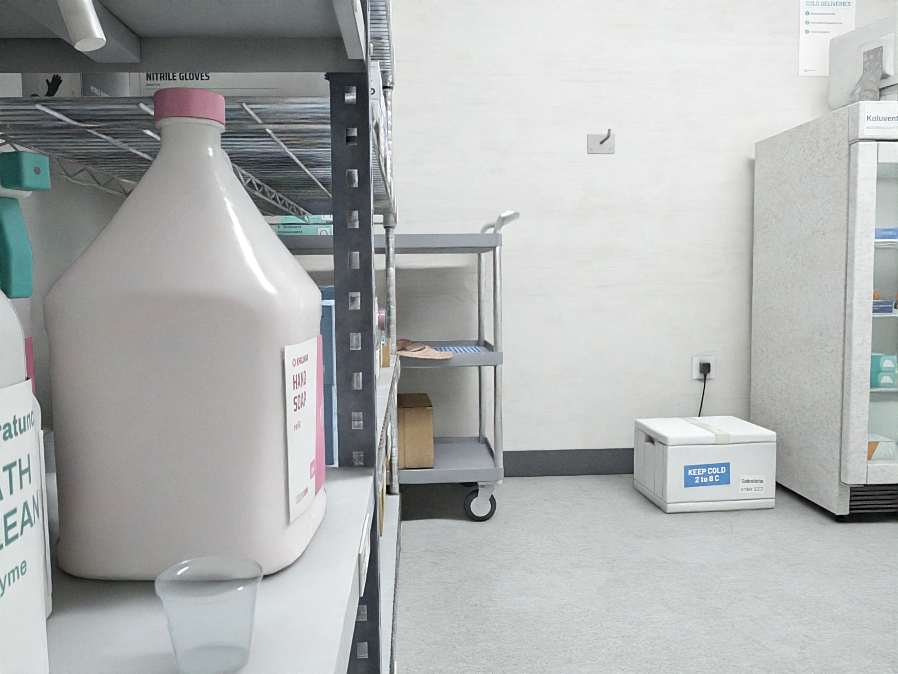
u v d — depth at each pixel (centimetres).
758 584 171.2
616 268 264.1
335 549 47.2
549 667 135.8
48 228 103.4
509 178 259.8
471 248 213.5
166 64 64.8
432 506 234.0
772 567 181.1
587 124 259.7
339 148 66.3
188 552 41.7
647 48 258.6
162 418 41.1
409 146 257.3
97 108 73.8
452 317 262.7
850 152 202.6
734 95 261.3
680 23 258.5
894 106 197.5
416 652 142.0
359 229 66.9
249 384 41.4
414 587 172.3
